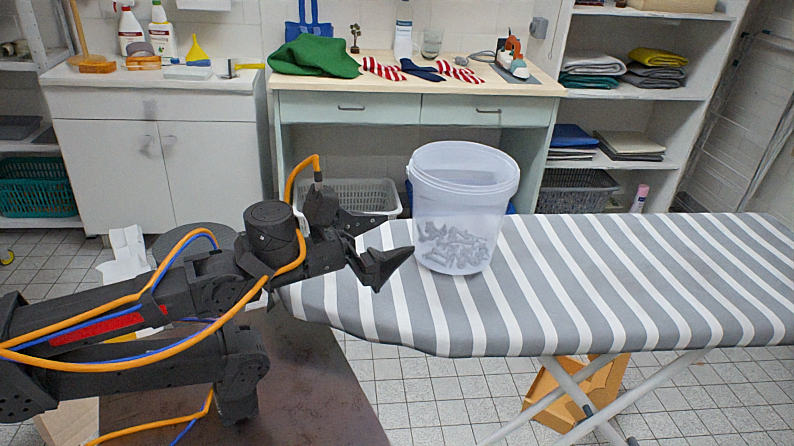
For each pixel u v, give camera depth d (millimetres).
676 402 1867
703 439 1737
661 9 2205
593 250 1058
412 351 2001
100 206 2268
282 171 2141
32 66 2073
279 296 904
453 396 1826
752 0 2583
